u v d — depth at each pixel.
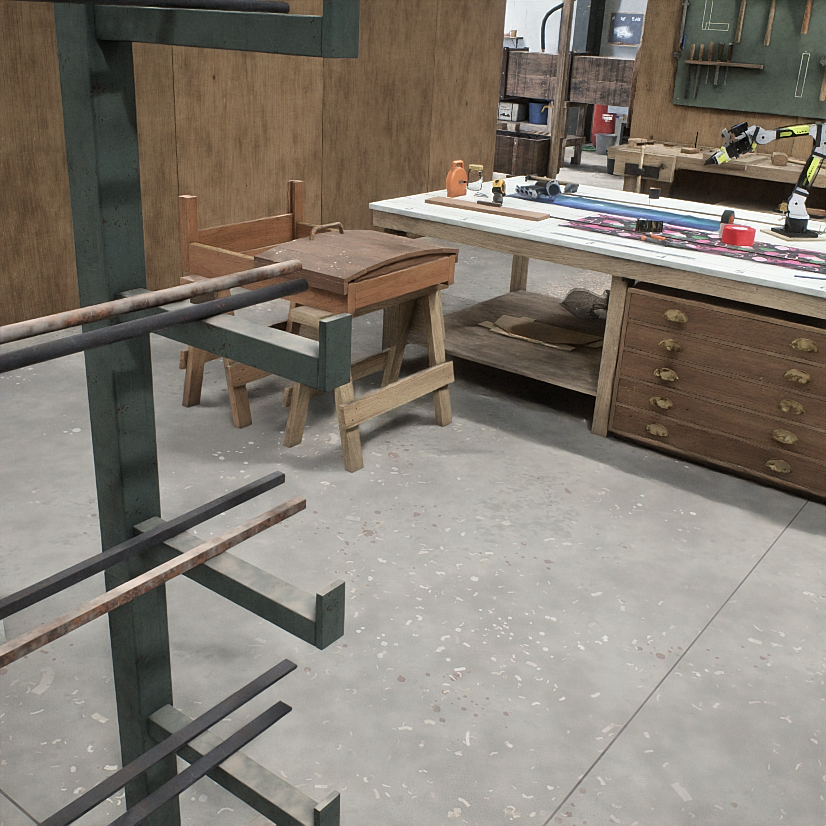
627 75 10.660
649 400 3.739
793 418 3.412
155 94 5.067
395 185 6.951
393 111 6.703
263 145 5.795
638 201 4.682
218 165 5.552
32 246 4.727
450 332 4.566
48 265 4.829
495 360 4.219
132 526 1.254
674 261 3.489
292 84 5.851
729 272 3.374
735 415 3.542
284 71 5.768
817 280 3.325
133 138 1.092
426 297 3.827
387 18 6.387
